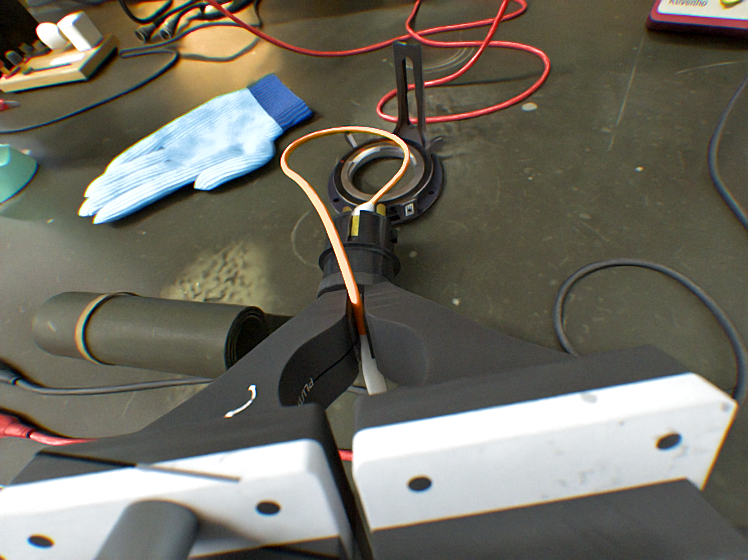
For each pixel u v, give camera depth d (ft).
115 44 1.320
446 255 0.569
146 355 0.456
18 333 0.654
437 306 0.276
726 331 0.423
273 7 1.276
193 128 0.868
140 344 0.453
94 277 0.695
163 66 1.179
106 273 0.695
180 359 0.442
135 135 0.965
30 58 1.335
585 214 0.561
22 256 0.775
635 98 0.681
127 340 0.459
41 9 1.913
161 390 0.535
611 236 0.532
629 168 0.594
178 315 0.457
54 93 1.240
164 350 0.444
